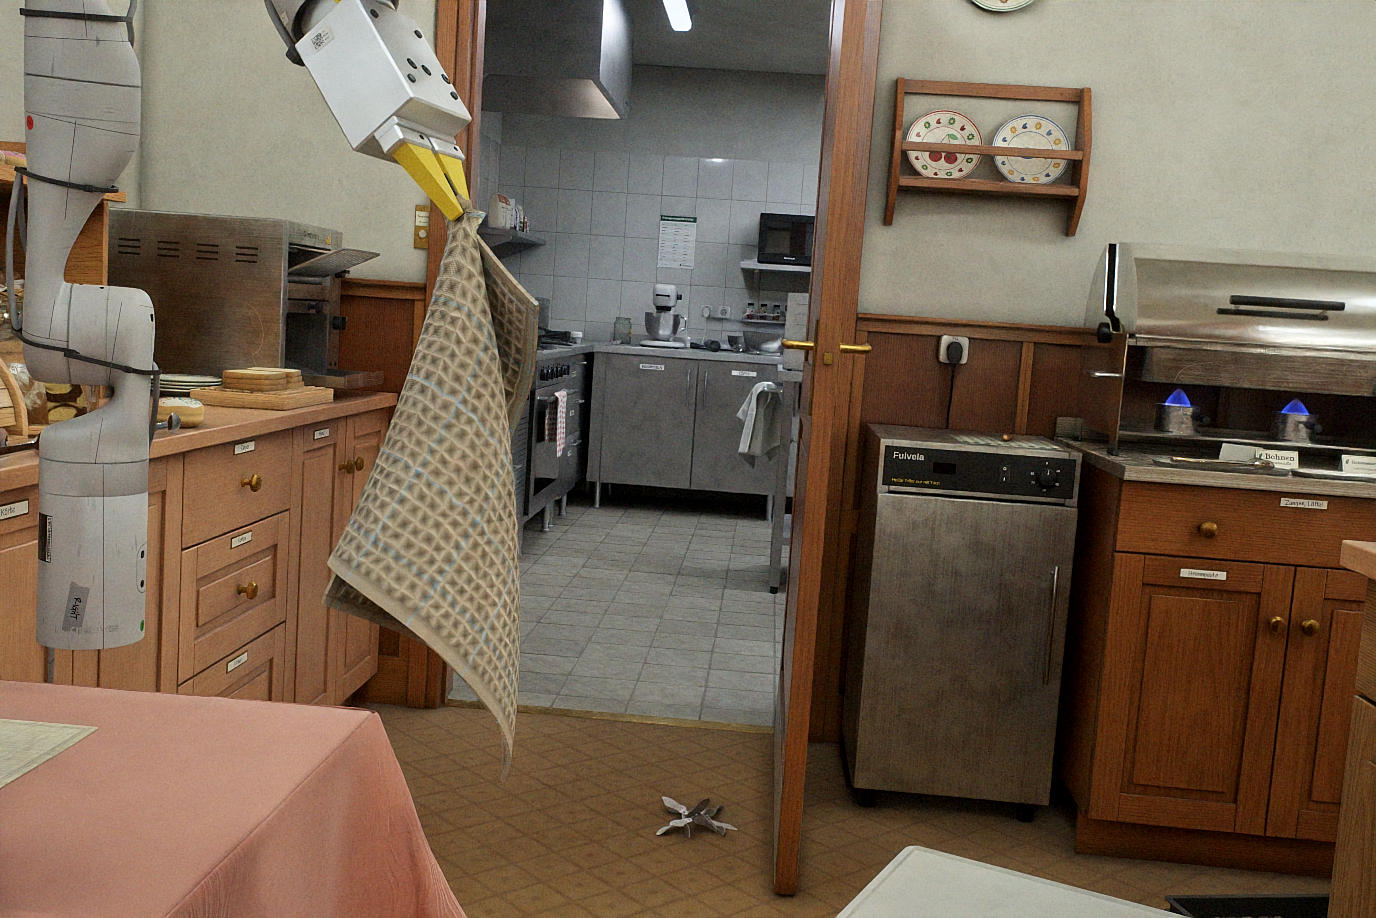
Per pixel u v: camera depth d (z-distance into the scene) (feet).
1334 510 8.708
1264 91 10.602
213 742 3.238
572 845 8.809
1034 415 10.970
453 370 2.636
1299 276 9.317
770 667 13.653
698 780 10.195
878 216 10.904
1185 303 9.237
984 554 9.469
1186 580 8.820
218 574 7.914
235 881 2.637
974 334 10.881
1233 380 9.413
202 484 7.535
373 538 2.558
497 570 2.665
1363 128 10.582
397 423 2.645
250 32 11.089
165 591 7.171
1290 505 8.718
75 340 3.836
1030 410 10.968
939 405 11.013
